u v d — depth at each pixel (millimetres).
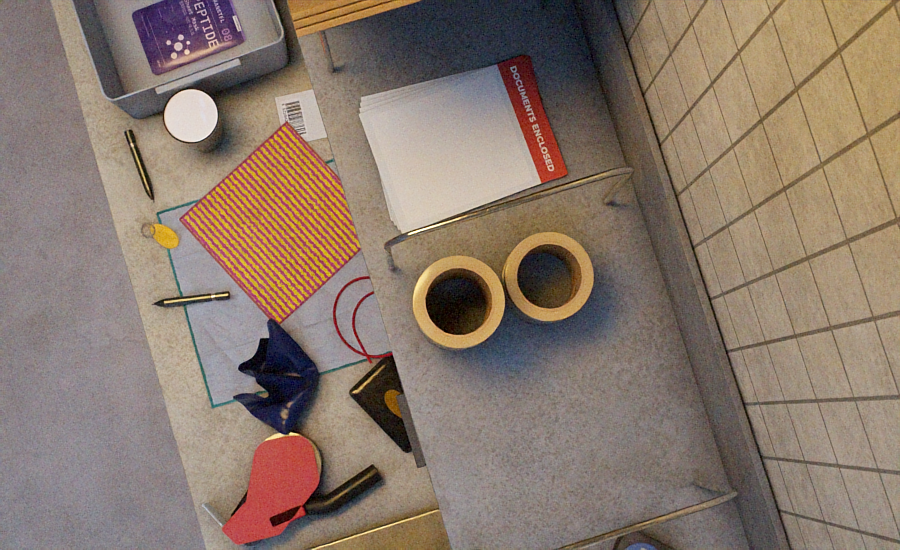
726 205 1291
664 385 1618
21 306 3083
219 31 2222
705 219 1387
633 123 1533
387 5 1244
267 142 2210
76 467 3047
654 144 1485
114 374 3069
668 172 1487
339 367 2174
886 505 1084
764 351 1313
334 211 2198
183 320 2182
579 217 1638
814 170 1015
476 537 1598
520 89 1647
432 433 1610
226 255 2189
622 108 1567
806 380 1201
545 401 1615
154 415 3060
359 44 1657
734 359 1444
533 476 1606
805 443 1266
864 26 845
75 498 3040
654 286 1630
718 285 1416
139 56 2220
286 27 2232
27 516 3035
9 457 3048
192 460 2159
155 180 2204
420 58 1656
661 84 1400
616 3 1491
